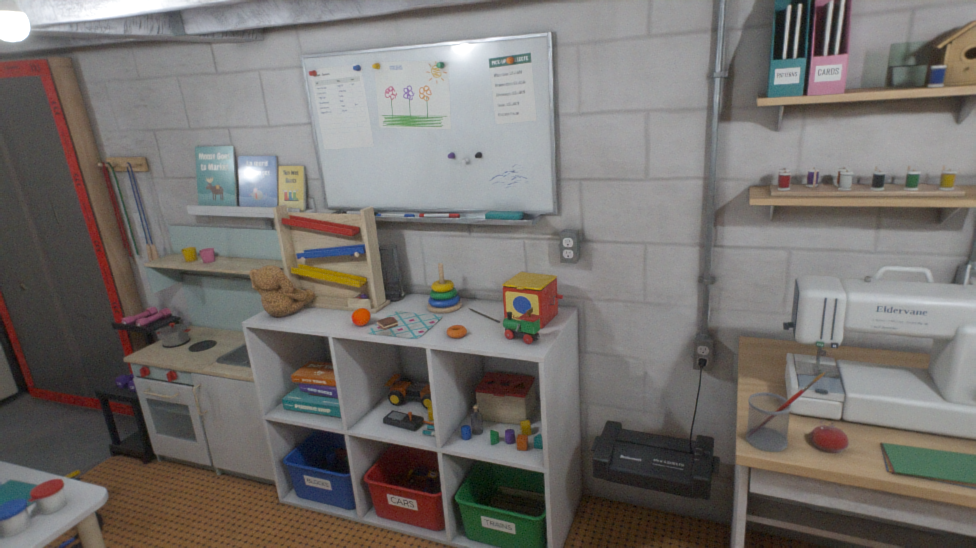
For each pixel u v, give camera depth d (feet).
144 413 8.480
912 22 4.820
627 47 5.645
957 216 5.116
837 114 5.194
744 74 5.357
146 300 9.479
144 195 8.738
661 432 6.806
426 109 6.569
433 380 6.155
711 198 5.698
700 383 5.872
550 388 5.847
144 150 8.447
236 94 7.539
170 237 8.767
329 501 7.507
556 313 6.488
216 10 5.747
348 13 5.244
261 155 7.702
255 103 7.474
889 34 4.895
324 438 8.289
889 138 5.114
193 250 8.297
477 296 7.154
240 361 8.262
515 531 6.476
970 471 3.897
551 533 6.208
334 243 7.134
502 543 6.626
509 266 6.860
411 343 6.108
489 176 6.541
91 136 8.687
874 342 5.666
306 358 7.973
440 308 6.790
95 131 8.684
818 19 4.984
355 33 6.656
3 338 11.325
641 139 5.861
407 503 6.959
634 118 5.823
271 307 6.869
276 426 7.528
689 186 5.833
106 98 8.394
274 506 7.687
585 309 6.671
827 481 4.123
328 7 5.298
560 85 5.989
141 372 8.146
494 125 6.333
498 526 6.538
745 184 5.640
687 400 6.560
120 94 8.272
